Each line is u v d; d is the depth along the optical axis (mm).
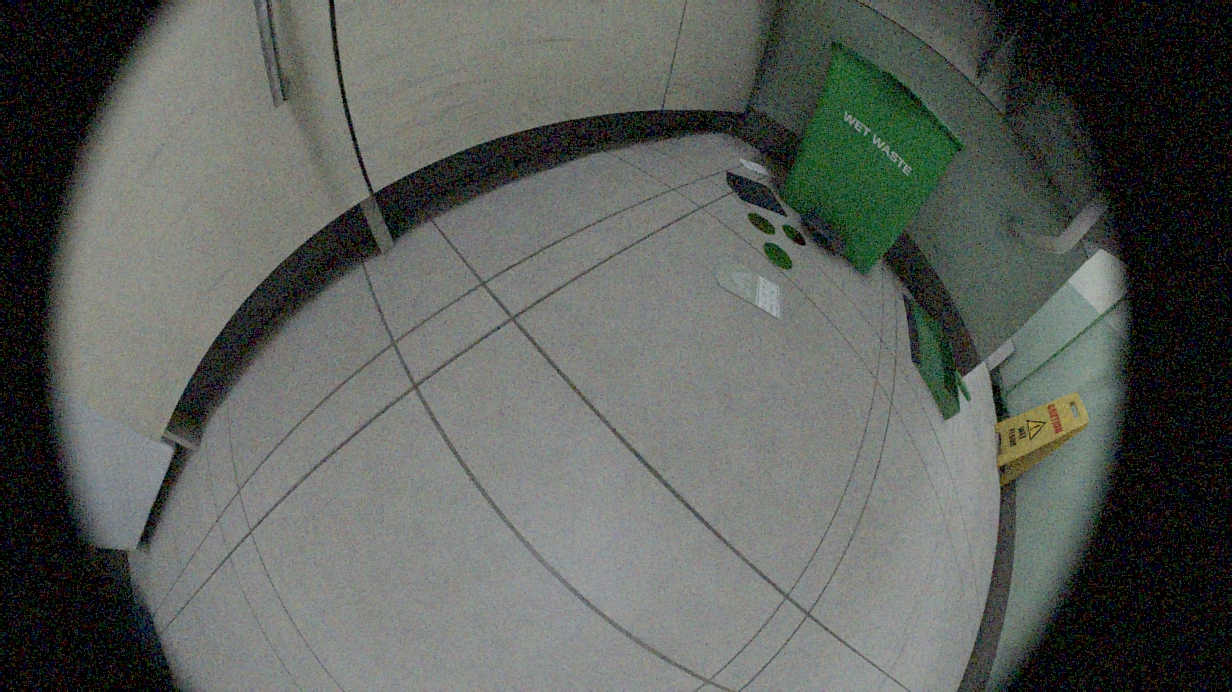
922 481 177
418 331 234
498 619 131
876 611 92
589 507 181
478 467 187
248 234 108
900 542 138
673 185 391
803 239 378
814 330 281
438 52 137
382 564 134
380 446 181
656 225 332
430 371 218
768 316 281
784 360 255
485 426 202
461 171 325
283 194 122
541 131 359
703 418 220
